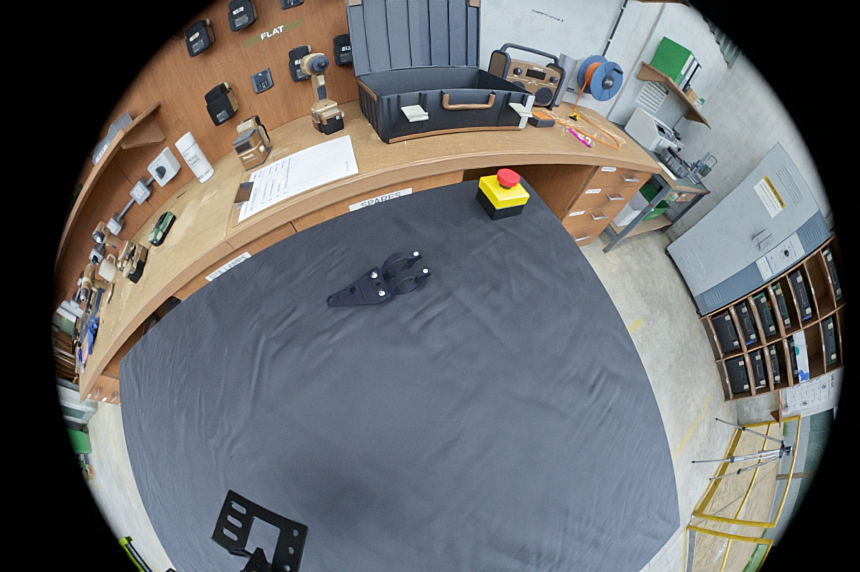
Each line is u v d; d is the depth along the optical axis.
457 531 0.231
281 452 0.240
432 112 0.406
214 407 0.239
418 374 0.300
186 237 0.324
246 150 0.349
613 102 0.805
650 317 1.443
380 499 0.238
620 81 0.537
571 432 0.289
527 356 0.322
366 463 0.254
